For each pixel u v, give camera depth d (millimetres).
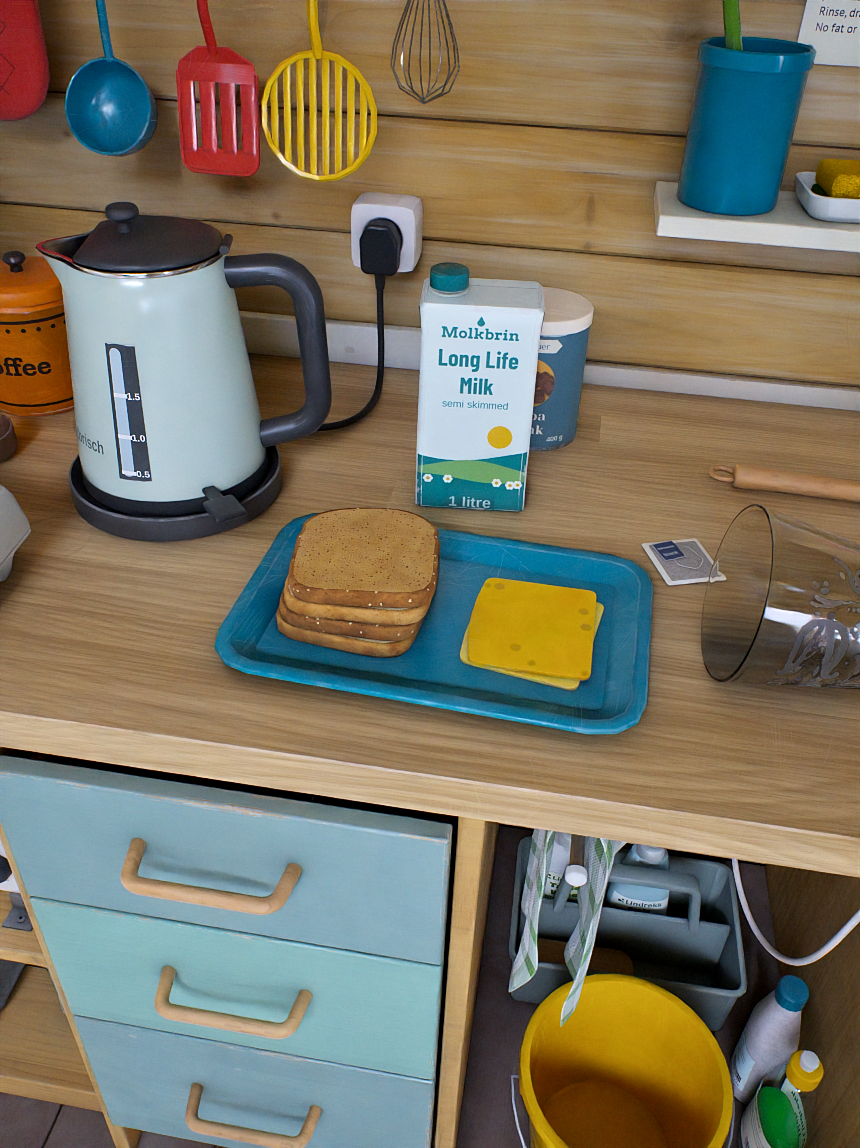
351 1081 880
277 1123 958
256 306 1062
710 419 987
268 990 808
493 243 981
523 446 792
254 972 795
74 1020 899
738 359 1009
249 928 757
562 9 849
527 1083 1001
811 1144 1116
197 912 755
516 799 589
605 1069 1181
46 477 854
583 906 787
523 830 1509
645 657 664
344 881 699
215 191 994
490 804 596
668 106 880
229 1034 865
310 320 753
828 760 611
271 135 886
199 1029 868
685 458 920
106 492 778
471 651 670
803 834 566
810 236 815
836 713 646
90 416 748
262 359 1069
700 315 988
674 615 725
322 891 711
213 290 716
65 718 619
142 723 617
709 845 585
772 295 965
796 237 817
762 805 580
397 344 1044
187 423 742
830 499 868
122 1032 896
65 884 762
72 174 1008
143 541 780
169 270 684
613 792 584
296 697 641
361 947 747
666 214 827
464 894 714
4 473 857
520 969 800
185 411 736
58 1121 1142
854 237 810
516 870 1318
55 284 891
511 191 947
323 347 772
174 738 609
